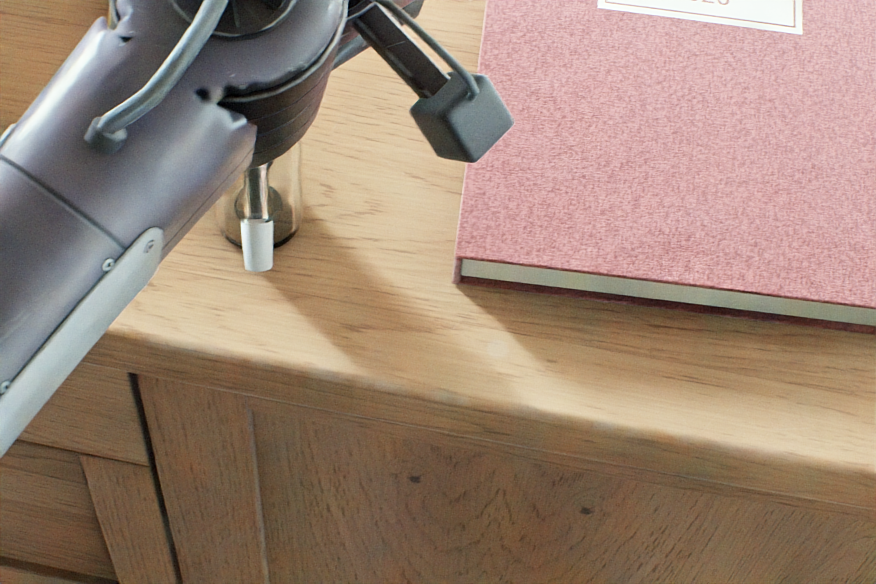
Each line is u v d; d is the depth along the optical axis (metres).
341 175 0.881
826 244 0.842
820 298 0.826
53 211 0.473
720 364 0.835
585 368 0.831
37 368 0.471
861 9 0.921
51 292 0.470
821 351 0.841
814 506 0.903
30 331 0.466
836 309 0.838
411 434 0.916
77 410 0.970
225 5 0.492
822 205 0.854
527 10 0.908
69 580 1.225
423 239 0.864
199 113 0.493
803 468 0.814
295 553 1.114
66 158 0.478
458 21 0.936
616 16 0.909
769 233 0.844
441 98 0.602
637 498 0.951
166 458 1.003
